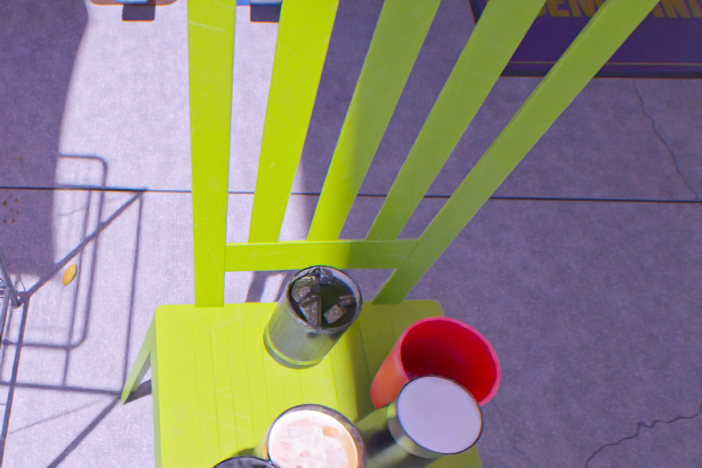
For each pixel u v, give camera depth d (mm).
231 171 1313
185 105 1391
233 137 1350
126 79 1428
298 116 478
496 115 1357
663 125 1334
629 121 1341
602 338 1137
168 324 670
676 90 1373
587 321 1152
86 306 1191
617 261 1202
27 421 1100
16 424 1099
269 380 639
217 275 631
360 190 1285
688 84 1379
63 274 1213
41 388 1125
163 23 1499
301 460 502
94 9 1525
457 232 578
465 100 467
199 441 616
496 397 1097
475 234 1235
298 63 442
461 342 565
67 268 1220
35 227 1268
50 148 1351
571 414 1081
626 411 1080
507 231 1236
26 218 1277
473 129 1343
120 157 1336
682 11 1464
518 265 1204
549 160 1304
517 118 471
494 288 1185
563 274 1193
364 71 449
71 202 1291
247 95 1399
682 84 1380
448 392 467
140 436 1084
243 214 1268
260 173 525
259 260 614
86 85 1423
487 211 1256
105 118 1382
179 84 1417
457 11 1490
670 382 1100
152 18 1507
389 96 466
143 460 1067
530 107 462
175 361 652
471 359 563
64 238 1255
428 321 555
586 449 1055
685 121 1337
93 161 1333
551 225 1239
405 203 553
